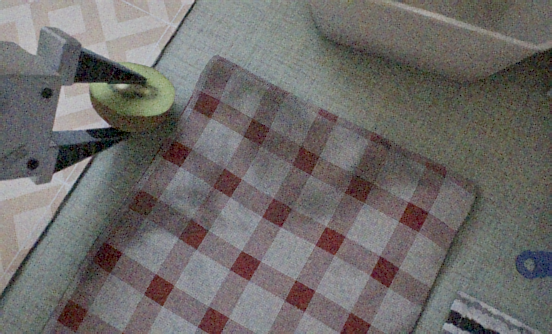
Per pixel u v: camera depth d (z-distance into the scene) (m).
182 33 0.417
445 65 0.376
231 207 0.374
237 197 0.376
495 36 0.306
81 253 0.372
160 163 0.380
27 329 0.358
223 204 0.375
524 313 0.360
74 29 0.415
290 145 0.381
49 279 0.367
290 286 0.359
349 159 0.374
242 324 0.353
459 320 0.355
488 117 0.397
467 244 0.372
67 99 0.399
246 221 0.371
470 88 0.404
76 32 0.414
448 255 0.370
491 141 0.392
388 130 0.395
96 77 0.329
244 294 0.358
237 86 0.385
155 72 0.384
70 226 0.377
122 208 0.372
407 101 0.401
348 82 0.405
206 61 0.411
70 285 0.358
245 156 0.384
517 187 0.383
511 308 0.360
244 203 0.375
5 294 0.364
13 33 0.414
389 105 0.400
